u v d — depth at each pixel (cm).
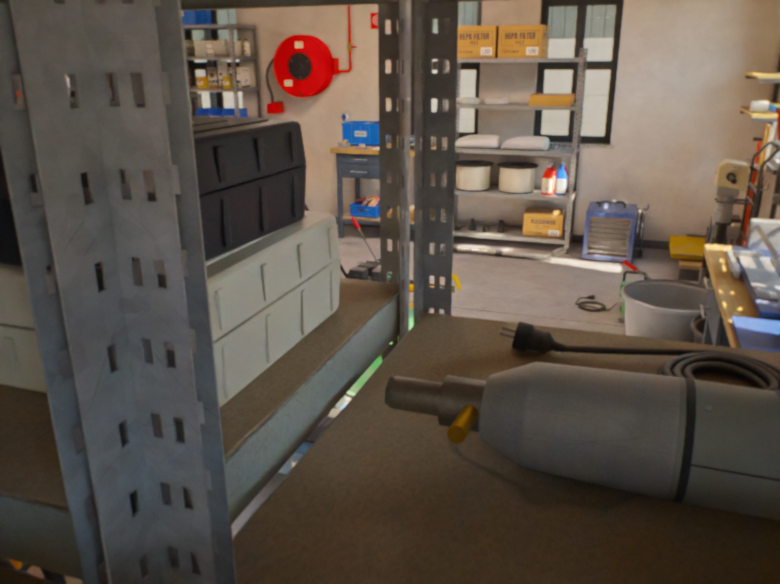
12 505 54.3
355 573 51.2
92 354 38.8
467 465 64.5
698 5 583.4
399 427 71.1
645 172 638.1
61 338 39.3
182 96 37.6
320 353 79.0
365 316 90.0
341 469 64.0
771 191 551.7
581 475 58.5
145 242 38.8
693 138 616.1
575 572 51.1
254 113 751.5
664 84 610.4
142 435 43.6
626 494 60.1
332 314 90.8
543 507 58.5
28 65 32.8
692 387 56.7
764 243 304.8
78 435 45.6
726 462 53.1
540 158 665.6
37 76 33.3
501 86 656.9
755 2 569.4
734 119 600.8
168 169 36.8
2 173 63.3
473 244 675.2
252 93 745.0
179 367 40.8
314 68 689.0
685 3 586.1
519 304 514.0
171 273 38.9
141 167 37.3
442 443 68.1
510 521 56.8
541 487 61.1
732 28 580.4
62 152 35.2
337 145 731.0
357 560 52.5
